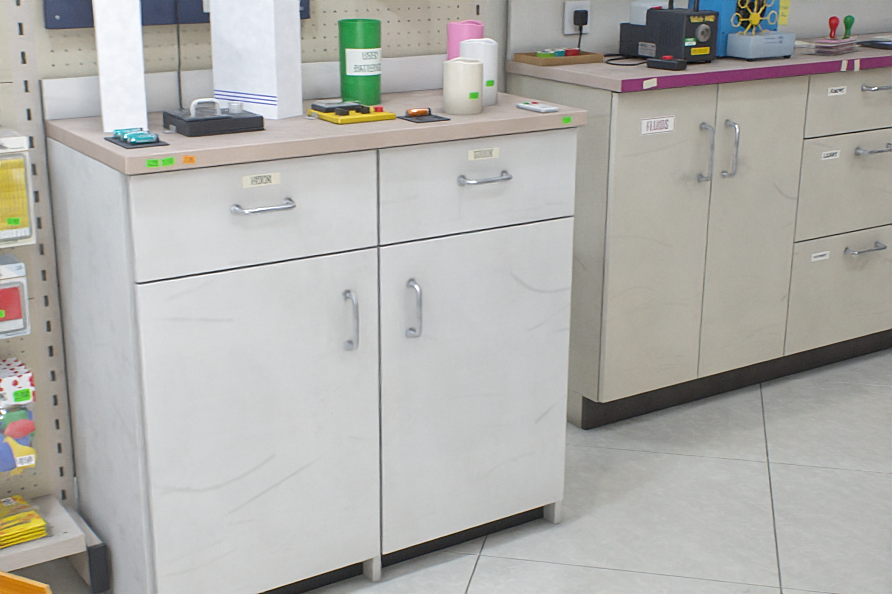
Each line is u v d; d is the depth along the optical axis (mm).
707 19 3146
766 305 3397
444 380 2437
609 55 3324
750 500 2850
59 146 2237
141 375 2097
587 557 2593
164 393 2114
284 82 2310
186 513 2196
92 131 2172
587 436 3188
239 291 2143
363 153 2209
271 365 2215
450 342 2422
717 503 2834
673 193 3101
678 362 3264
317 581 2465
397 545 2476
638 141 2995
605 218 3026
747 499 2854
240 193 2098
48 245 2351
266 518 2290
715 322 3303
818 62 3237
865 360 3744
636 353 3171
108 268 2116
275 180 2128
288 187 2145
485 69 2469
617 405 3266
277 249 2163
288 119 2314
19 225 2191
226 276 2123
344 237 2231
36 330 2379
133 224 2011
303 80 2541
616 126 2945
